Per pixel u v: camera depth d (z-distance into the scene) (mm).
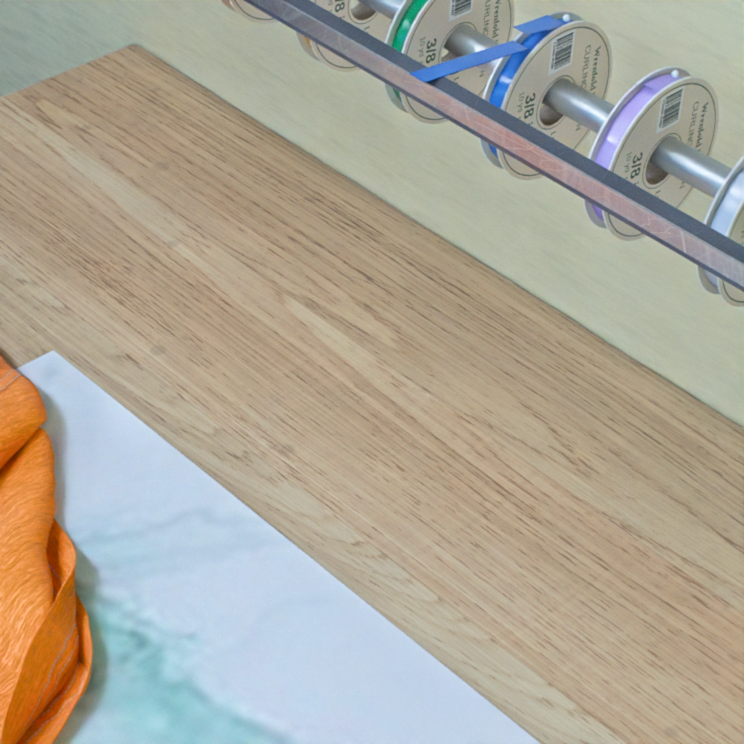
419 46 931
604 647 929
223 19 1278
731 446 1050
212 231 1188
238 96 1304
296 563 962
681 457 1041
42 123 1277
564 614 945
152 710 883
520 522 995
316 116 1246
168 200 1212
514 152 813
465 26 946
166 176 1234
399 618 938
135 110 1295
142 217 1196
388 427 1050
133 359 1086
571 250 1113
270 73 1264
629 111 853
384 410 1061
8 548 930
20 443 995
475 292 1150
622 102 854
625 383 1089
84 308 1121
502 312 1136
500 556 975
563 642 930
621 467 1032
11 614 901
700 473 1031
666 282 1065
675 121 872
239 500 997
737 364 1050
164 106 1301
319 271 1160
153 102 1304
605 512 1004
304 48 993
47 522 956
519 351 1107
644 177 877
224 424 1045
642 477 1027
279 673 905
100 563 956
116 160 1246
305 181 1236
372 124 1204
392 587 954
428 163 1179
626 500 1012
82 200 1208
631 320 1100
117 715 880
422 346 1107
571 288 1128
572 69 914
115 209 1202
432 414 1060
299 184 1233
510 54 874
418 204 1205
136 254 1165
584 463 1033
